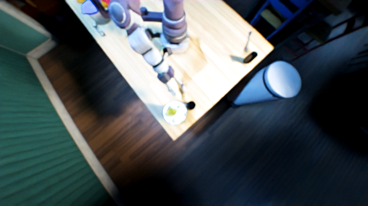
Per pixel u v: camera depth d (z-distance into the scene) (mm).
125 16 136
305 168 1206
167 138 1227
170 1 278
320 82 1431
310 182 1177
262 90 735
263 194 1141
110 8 130
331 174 1200
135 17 149
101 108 1263
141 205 1087
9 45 1094
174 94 325
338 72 1477
